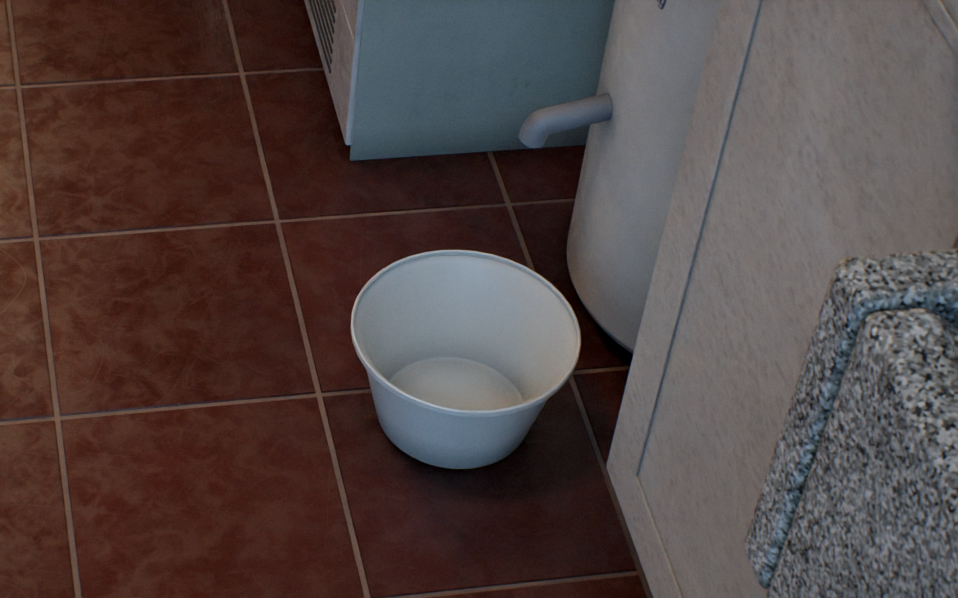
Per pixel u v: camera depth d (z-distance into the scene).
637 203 1.920
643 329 1.719
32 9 2.416
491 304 2.010
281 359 2.038
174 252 2.138
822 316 0.933
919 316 0.890
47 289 2.086
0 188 2.189
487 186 2.247
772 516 1.013
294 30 2.422
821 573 0.958
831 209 1.326
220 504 1.901
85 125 2.273
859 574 0.916
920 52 1.187
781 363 1.430
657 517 1.723
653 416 1.712
